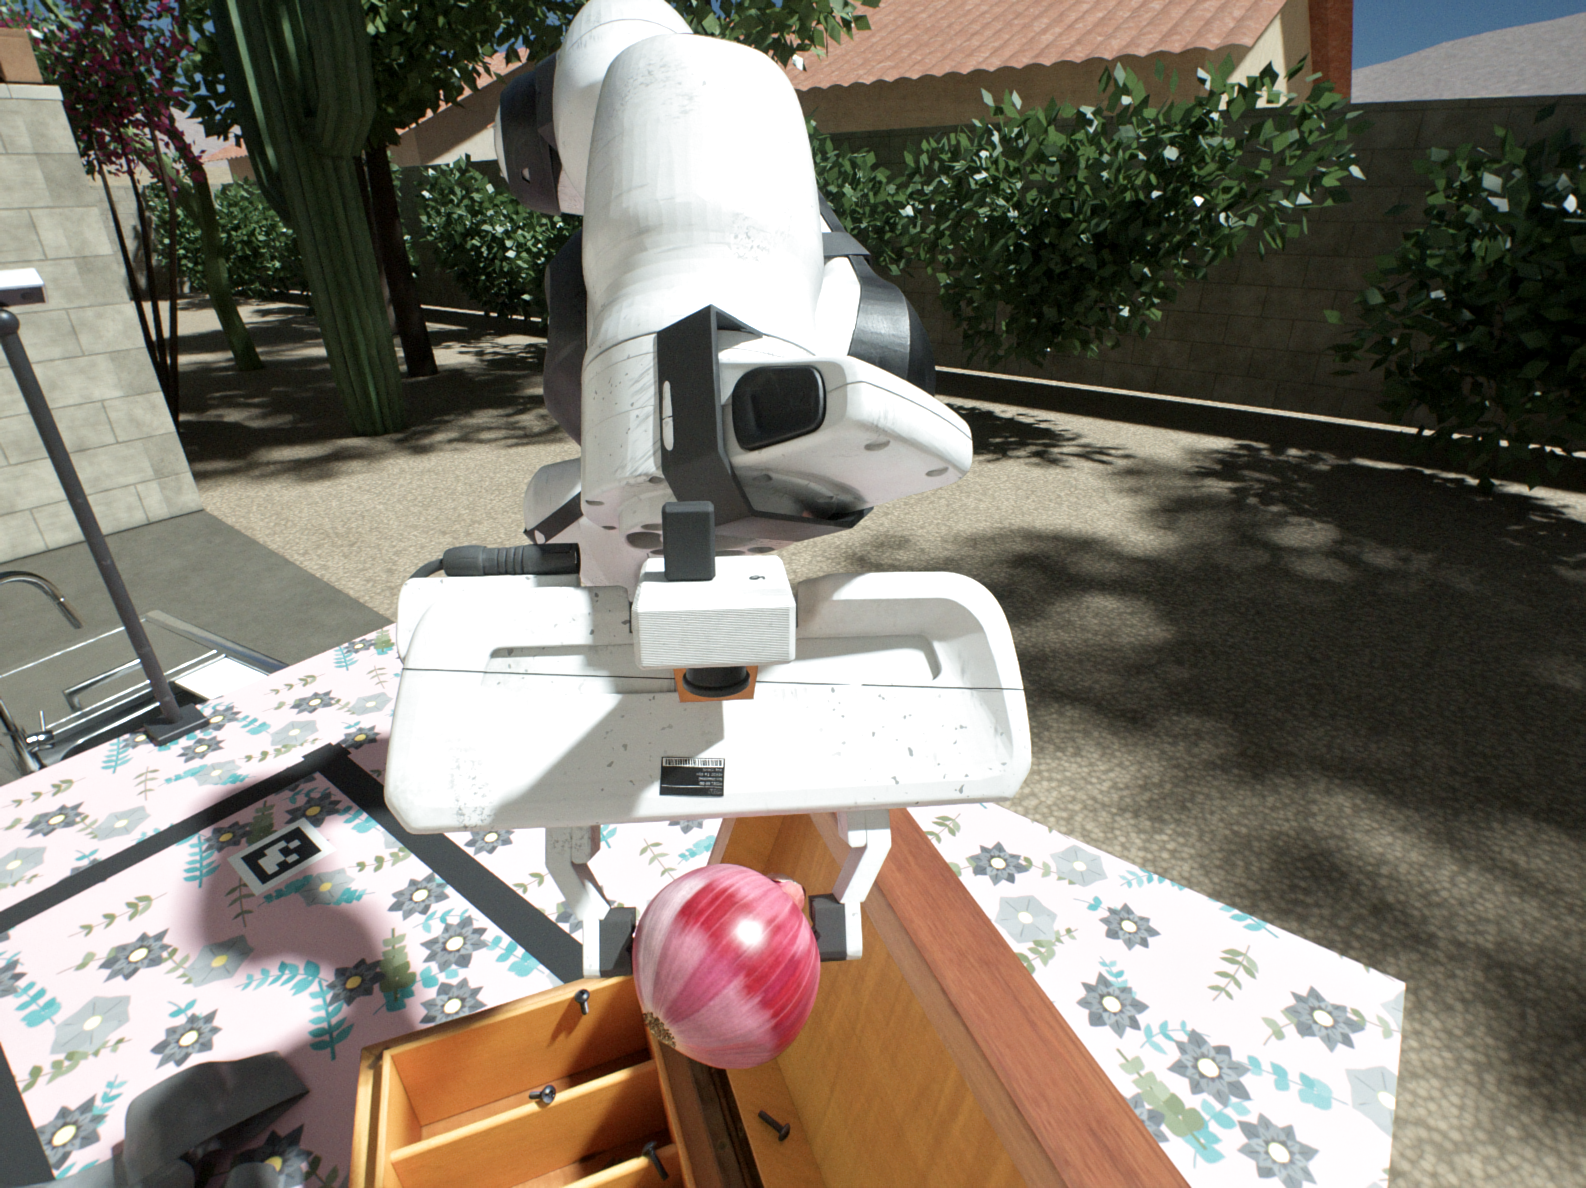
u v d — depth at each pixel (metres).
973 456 4.603
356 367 5.001
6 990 0.683
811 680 0.250
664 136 0.250
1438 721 2.253
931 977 0.349
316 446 5.022
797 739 0.244
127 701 1.915
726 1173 0.465
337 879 0.800
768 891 0.232
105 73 3.603
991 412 5.520
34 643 2.729
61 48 3.831
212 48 5.100
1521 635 2.681
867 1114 0.432
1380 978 0.679
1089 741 2.204
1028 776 2.076
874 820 0.249
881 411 0.202
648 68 0.259
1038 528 3.605
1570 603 2.883
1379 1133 0.564
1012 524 3.653
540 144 0.580
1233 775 2.063
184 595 3.055
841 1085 0.457
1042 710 2.340
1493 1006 1.454
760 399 0.218
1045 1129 0.289
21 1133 0.573
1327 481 4.140
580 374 0.308
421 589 0.255
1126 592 3.019
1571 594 2.948
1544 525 3.565
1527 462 4.402
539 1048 0.564
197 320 11.017
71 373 3.379
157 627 2.245
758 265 0.251
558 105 0.471
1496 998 1.468
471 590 0.245
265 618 2.874
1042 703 2.372
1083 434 4.993
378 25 5.299
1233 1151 0.557
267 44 4.197
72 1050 0.633
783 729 0.244
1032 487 4.107
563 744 0.237
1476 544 3.381
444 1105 0.554
